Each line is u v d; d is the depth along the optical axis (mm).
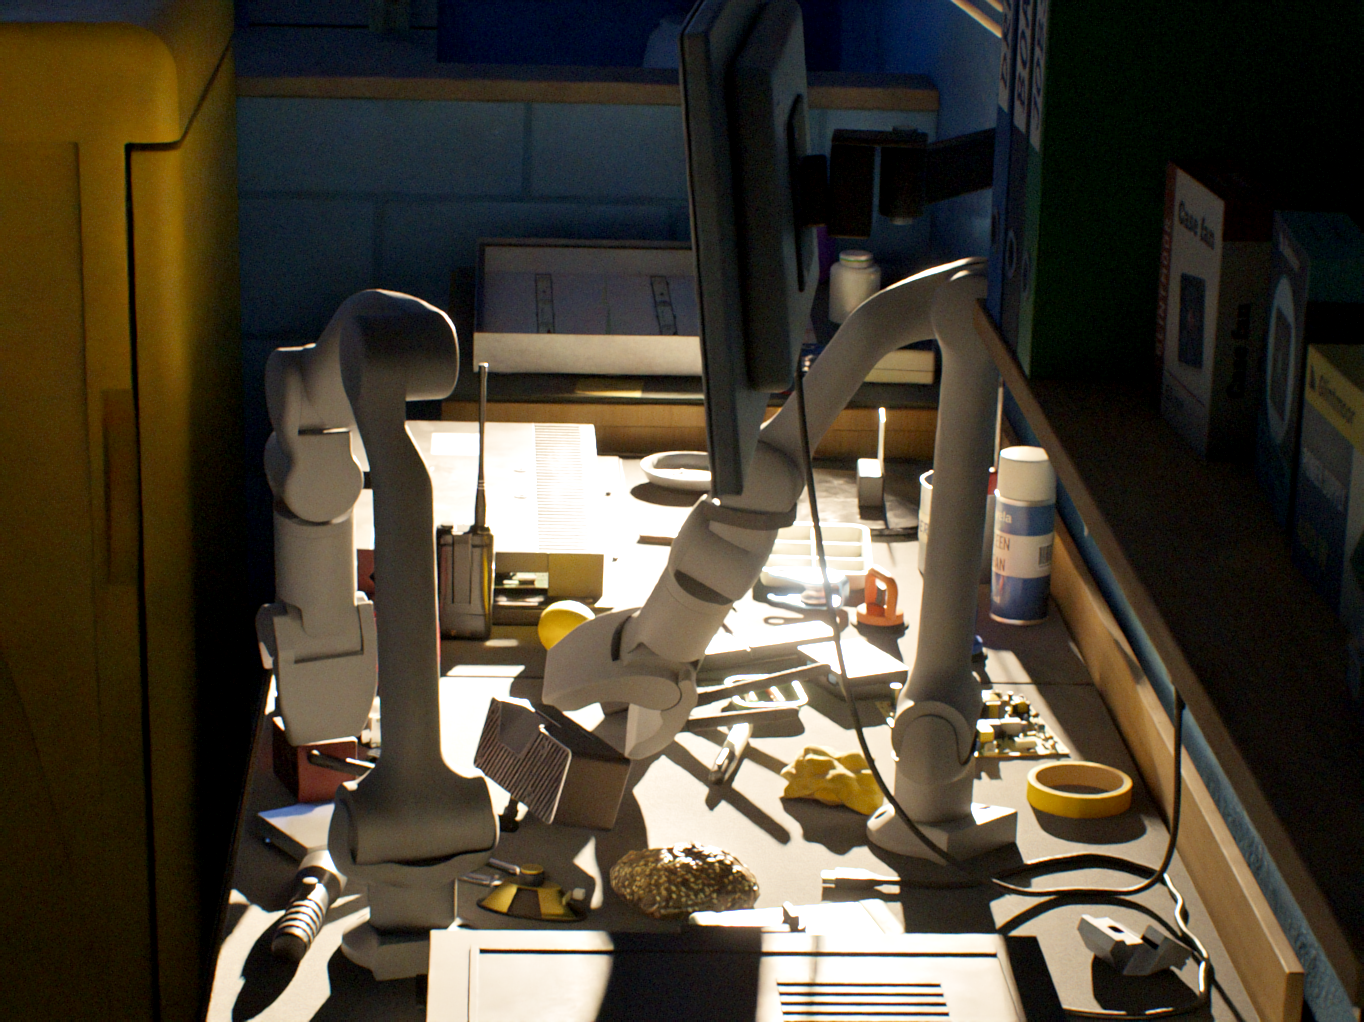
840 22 6106
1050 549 3436
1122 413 1785
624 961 2151
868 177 2417
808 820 2921
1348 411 1448
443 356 2538
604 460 3911
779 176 2278
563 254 4612
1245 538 1574
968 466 2781
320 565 2809
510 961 2146
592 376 4119
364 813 2571
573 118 4729
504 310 4401
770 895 2762
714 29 2202
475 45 6326
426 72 4743
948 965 2159
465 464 3709
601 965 2145
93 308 3807
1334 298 1545
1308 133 1814
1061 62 1800
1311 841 1216
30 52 3724
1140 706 3079
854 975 2141
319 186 4741
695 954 2165
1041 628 3438
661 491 3871
